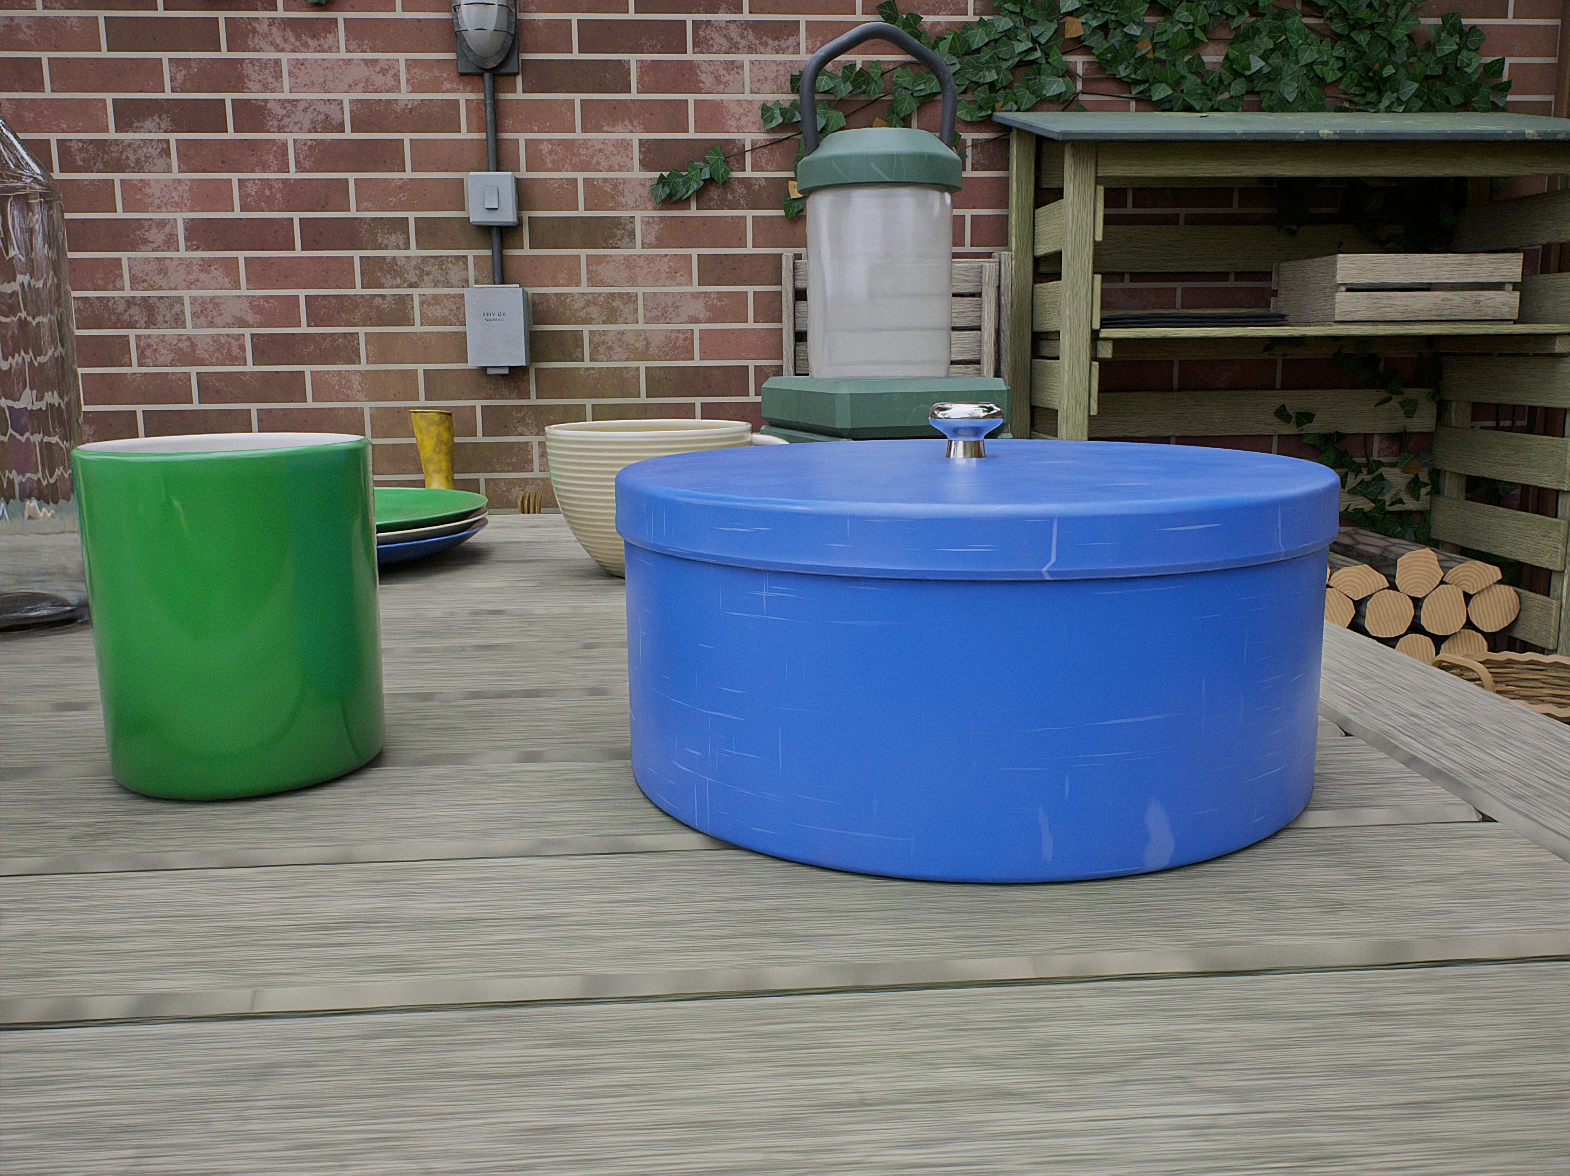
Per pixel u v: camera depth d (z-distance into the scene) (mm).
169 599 347
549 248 2671
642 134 2645
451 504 815
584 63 2614
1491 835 328
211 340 2656
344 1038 237
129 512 343
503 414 2723
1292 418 2819
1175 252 2740
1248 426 2816
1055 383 2560
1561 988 251
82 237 2605
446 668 510
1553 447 2459
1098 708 293
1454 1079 220
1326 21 2701
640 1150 203
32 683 494
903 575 288
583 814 350
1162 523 287
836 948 271
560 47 2606
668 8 2607
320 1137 208
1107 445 429
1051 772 295
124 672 355
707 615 319
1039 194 2721
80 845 332
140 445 394
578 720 437
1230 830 313
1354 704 446
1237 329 2340
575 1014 245
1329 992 250
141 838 336
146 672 352
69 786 377
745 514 303
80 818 351
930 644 291
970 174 2704
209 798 359
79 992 256
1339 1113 211
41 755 406
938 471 340
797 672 304
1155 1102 215
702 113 2646
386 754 403
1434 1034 235
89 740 421
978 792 296
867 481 324
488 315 2600
